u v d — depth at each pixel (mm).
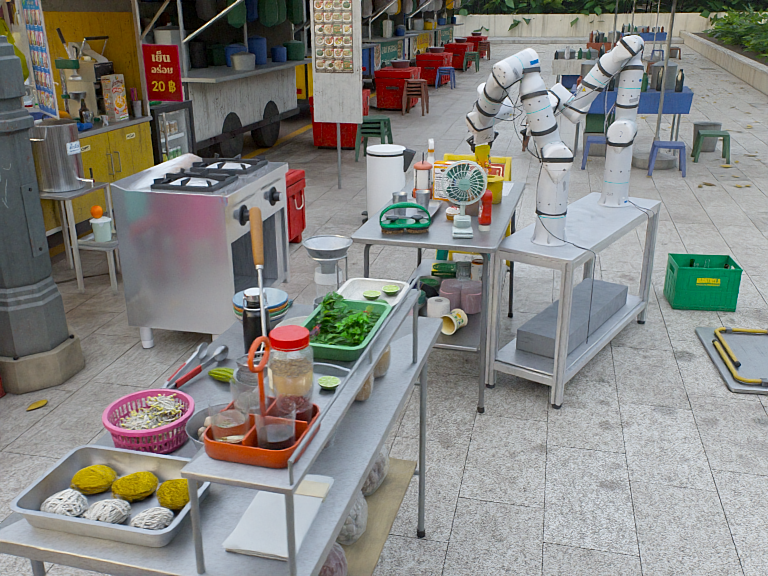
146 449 1606
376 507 2247
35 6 4090
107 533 1360
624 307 4019
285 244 4352
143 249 3696
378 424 1741
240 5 7787
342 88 6897
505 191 3853
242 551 1335
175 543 1366
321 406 1406
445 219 3373
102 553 1344
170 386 1876
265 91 8960
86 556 1339
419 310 3594
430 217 3183
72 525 1373
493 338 3404
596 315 3698
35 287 3441
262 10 8122
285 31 9586
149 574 1311
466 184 3050
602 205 3883
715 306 4344
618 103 3786
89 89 5608
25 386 3476
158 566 1311
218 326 3746
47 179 4527
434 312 3420
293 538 1214
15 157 3250
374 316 1741
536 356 3470
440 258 4392
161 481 1535
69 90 5656
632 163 8168
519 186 3963
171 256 3673
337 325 1591
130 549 1352
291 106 9755
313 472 1565
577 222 3596
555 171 3138
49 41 5875
